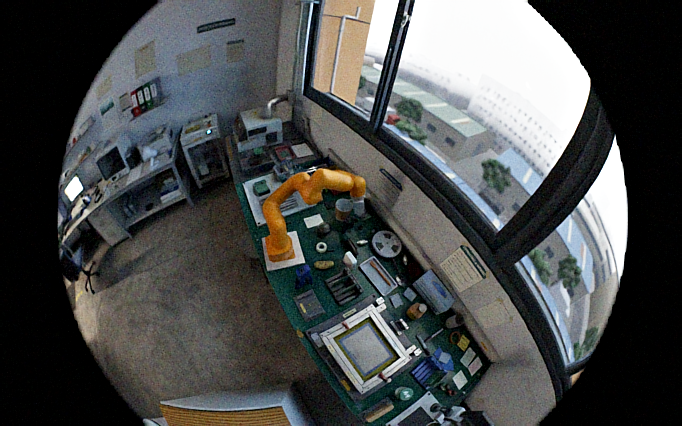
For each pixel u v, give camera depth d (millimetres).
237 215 2039
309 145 1783
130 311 1002
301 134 1901
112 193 1017
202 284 1488
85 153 637
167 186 1746
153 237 1616
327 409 1017
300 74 1348
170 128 1479
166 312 1194
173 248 1618
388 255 1087
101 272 1023
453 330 867
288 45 1458
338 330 770
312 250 1084
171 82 1207
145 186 1821
